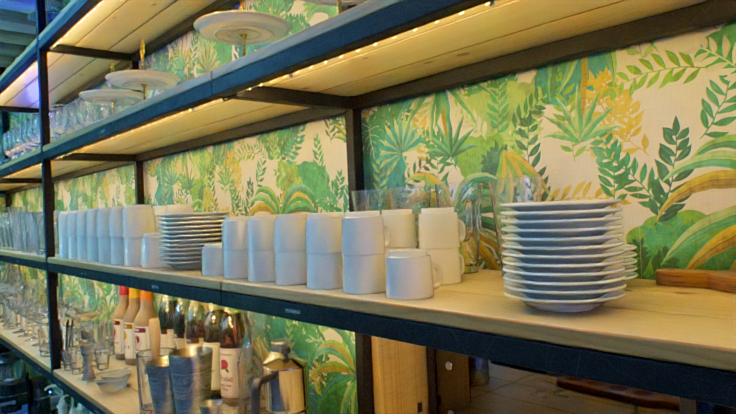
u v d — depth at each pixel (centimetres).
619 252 55.0
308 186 133.7
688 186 73.4
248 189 153.7
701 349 42.2
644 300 60.8
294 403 110.9
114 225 141.6
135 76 156.2
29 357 207.3
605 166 81.3
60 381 176.3
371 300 69.1
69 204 278.9
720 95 70.3
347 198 123.4
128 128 127.8
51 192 184.3
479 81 95.0
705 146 71.7
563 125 85.8
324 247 79.7
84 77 232.8
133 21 169.5
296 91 106.8
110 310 239.1
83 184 261.0
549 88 87.4
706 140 71.6
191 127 147.1
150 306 179.6
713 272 66.3
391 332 66.5
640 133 77.6
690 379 42.8
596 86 81.9
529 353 53.0
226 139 154.2
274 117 137.0
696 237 72.8
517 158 91.8
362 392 116.0
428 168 105.9
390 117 112.8
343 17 71.0
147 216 136.0
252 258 92.5
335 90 109.2
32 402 261.5
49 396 266.3
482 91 96.4
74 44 188.7
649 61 76.4
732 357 40.7
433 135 104.7
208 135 161.6
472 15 70.0
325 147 128.5
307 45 76.7
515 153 92.1
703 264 72.3
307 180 133.9
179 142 175.7
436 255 79.3
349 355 124.5
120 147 181.4
